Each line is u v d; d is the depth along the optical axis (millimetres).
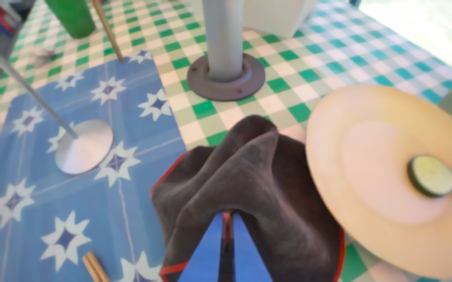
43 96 274
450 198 163
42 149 224
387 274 141
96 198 189
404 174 179
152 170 202
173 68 288
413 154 190
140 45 329
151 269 153
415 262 128
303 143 195
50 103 265
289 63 283
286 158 197
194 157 194
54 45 361
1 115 262
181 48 315
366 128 211
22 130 243
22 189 197
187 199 145
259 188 122
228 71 248
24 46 372
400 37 321
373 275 142
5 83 306
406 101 212
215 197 119
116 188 194
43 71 314
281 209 125
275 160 197
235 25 203
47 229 173
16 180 203
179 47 317
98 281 144
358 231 143
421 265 126
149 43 330
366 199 170
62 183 198
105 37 356
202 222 130
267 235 139
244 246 90
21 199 191
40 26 418
